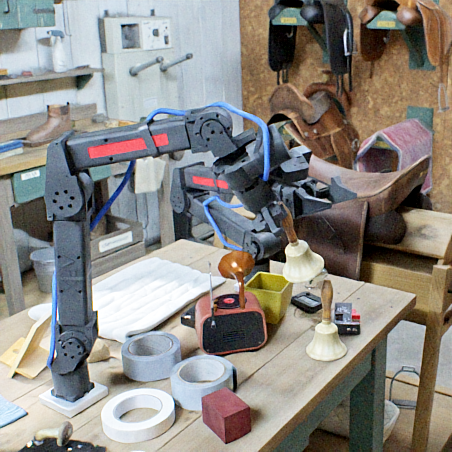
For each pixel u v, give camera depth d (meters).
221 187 1.546
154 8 3.696
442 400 2.234
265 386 1.199
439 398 2.246
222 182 1.540
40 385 1.186
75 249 1.033
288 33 3.941
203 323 1.253
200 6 4.030
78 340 1.078
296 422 1.129
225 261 1.289
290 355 1.304
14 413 1.094
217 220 1.583
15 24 2.714
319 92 4.041
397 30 3.880
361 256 1.771
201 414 1.115
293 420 1.118
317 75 4.227
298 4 3.797
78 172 0.998
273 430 1.077
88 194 1.025
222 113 1.003
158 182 3.146
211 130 0.994
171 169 4.049
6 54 2.943
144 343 1.276
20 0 2.715
